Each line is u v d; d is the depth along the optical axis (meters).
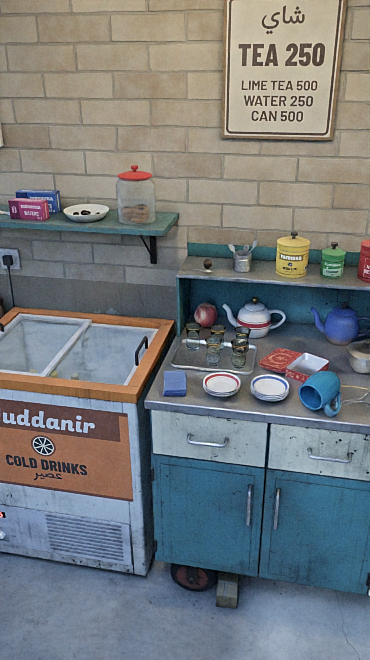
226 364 1.796
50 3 1.806
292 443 1.592
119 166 1.995
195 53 1.784
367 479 1.594
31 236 2.188
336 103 1.766
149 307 2.221
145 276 2.165
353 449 1.559
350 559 1.736
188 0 1.723
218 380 1.680
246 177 1.922
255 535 1.775
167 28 1.769
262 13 1.687
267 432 1.614
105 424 1.763
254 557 1.818
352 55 1.699
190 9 1.733
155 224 1.886
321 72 1.725
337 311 1.888
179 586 2.062
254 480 1.678
